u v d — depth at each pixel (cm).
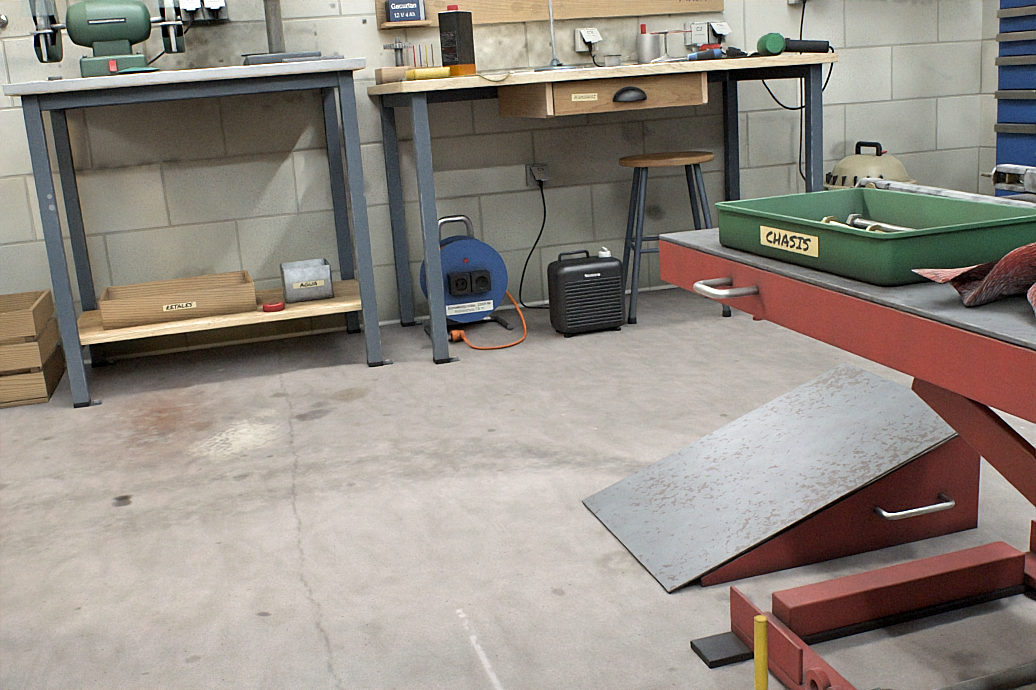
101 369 321.5
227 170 329.5
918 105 392.2
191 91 272.0
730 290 111.3
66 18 277.9
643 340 308.2
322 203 339.8
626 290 375.6
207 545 186.2
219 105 324.6
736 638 140.8
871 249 95.2
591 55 346.2
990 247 96.9
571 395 259.7
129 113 317.9
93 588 172.1
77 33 277.9
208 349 337.5
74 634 157.0
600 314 317.8
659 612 151.7
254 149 330.4
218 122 325.6
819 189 319.7
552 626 150.0
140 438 250.3
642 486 188.9
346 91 282.1
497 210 356.3
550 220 362.2
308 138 334.2
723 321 324.2
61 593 171.0
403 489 206.2
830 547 162.9
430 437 236.0
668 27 358.9
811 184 318.9
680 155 329.0
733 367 273.5
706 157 323.3
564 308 314.7
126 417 268.5
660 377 269.4
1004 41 314.9
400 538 183.6
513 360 296.6
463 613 155.6
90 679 144.0
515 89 318.7
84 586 173.1
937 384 84.8
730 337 304.3
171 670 145.1
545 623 151.0
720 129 372.3
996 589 147.5
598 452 218.7
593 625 149.4
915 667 132.6
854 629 141.2
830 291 98.5
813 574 159.4
